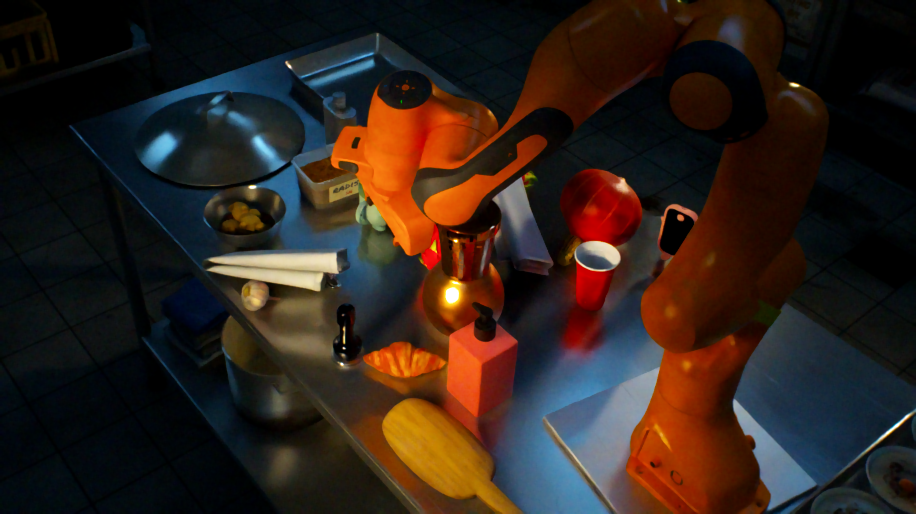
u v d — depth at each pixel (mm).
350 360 1601
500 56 4090
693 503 1391
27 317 2802
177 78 3842
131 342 2744
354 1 4420
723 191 1138
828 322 2932
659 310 1200
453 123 1289
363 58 2381
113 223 2251
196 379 2386
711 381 1309
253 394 2196
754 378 1623
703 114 1013
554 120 1144
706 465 1362
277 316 1685
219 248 1816
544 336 1677
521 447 1491
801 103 1057
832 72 3703
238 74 2299
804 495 1446
